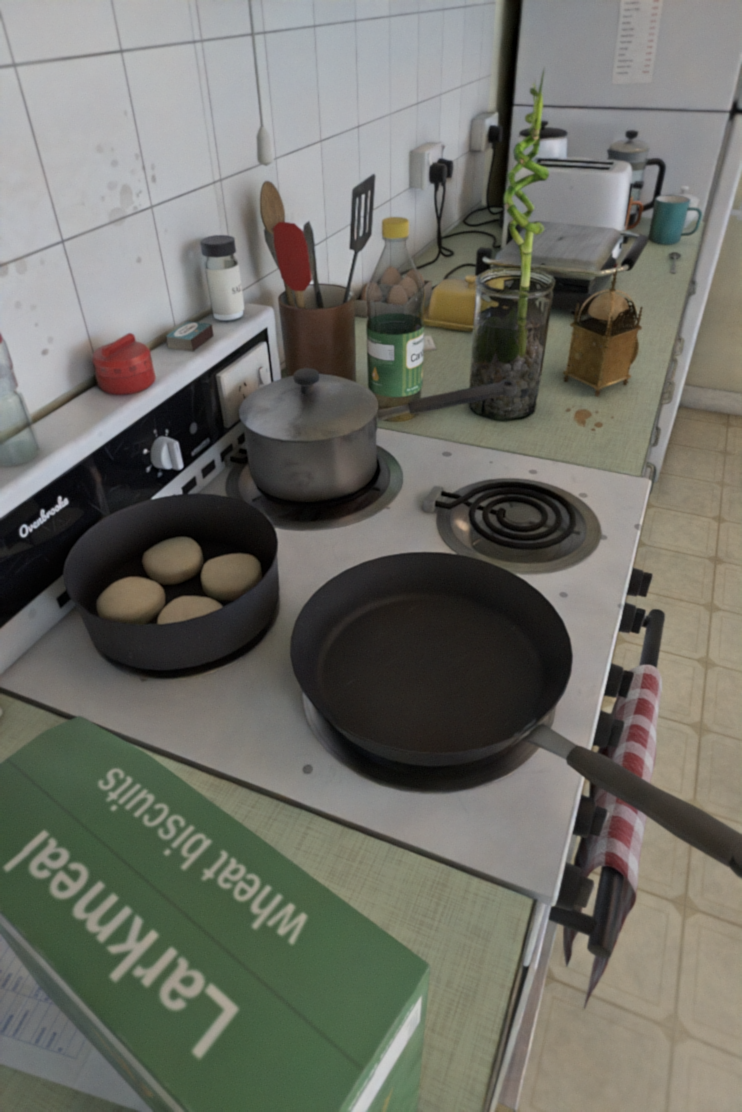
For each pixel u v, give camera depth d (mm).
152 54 803
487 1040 453
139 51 785
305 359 1092
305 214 1191
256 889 327
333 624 711
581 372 1146
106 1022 287
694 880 1441
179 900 323
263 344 994
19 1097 435
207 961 303
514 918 511
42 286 739
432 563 742
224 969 301
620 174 1525
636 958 1330
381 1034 281
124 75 774
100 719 658
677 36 1771
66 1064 447
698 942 1349
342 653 690
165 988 295
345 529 876
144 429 815
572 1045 1224
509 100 2144
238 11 920
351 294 1089
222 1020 286
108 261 814
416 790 591
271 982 296
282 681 688
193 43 858
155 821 354
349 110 1246
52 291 752
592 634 728
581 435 1041
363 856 549
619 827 730
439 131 1659
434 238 1796
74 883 331
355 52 1219
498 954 492
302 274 1006
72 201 749
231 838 346
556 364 1232
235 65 939
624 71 1852
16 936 363
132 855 341
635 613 839
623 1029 1241
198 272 967
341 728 569
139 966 302
